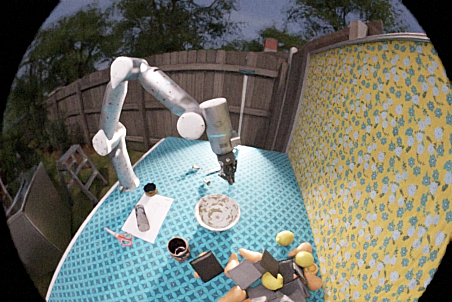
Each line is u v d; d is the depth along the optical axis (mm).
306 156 925
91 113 2096
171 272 436
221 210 747
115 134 578
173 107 518
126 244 481
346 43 372
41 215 347
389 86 217
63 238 561
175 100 502
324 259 465
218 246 577
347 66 435
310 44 1008
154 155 1131
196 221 677
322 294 350
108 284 285
